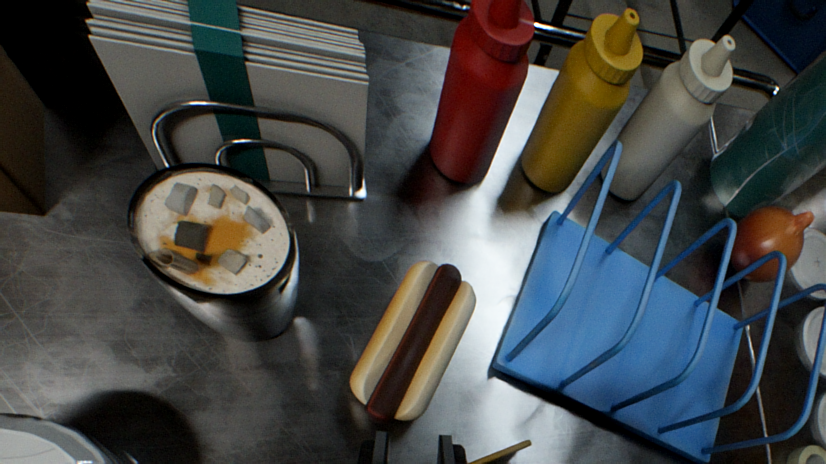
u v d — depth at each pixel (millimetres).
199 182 308
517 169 523
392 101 480
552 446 506
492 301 497
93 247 380
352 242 452
